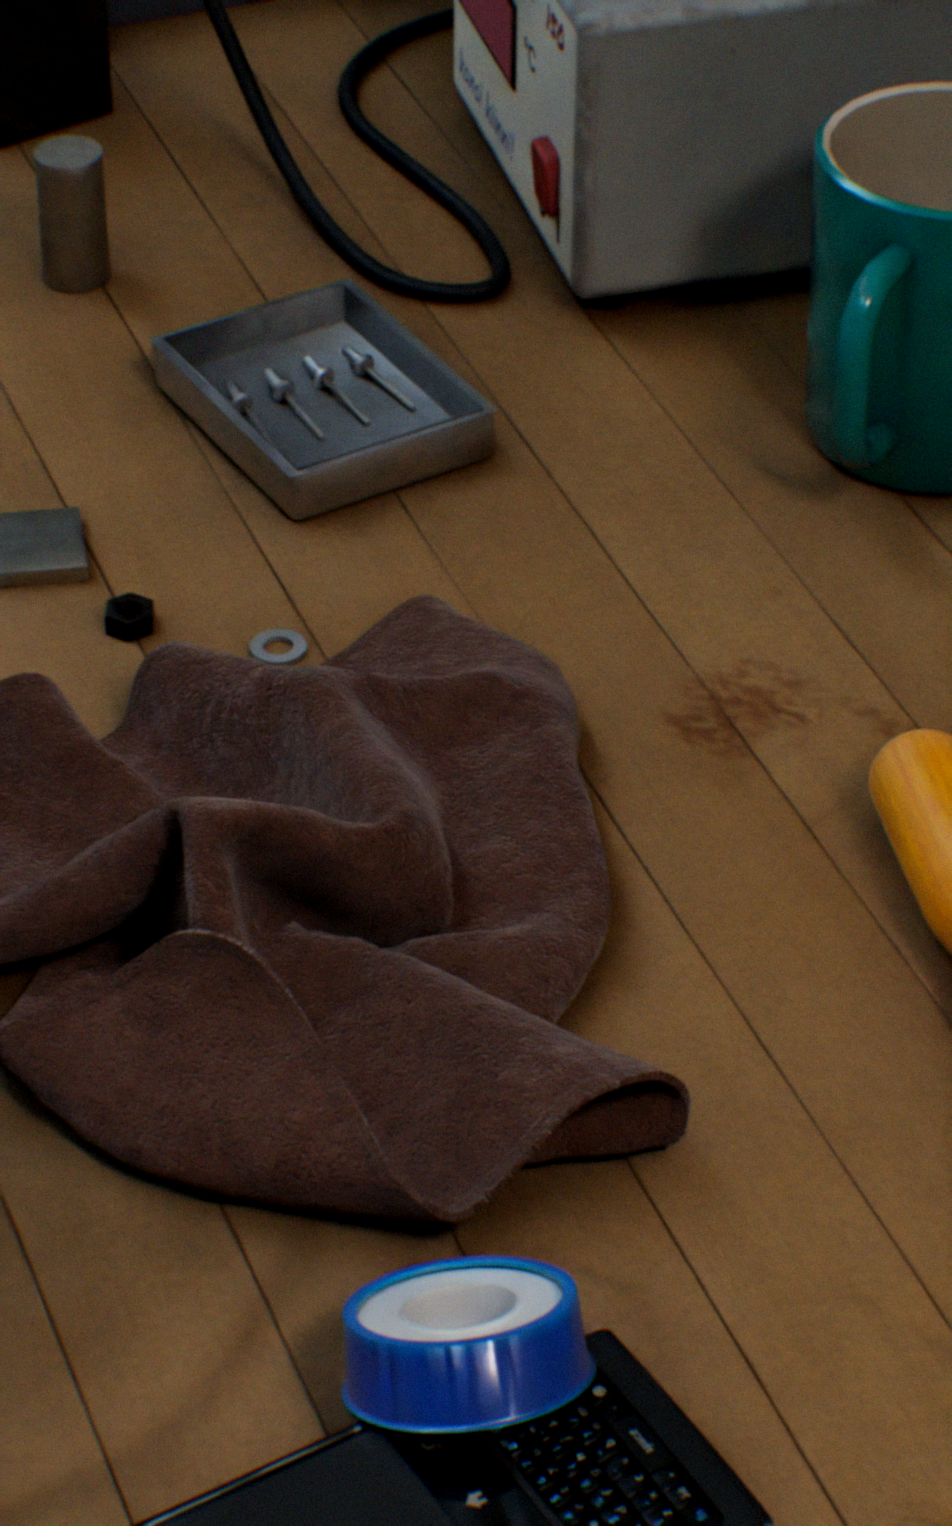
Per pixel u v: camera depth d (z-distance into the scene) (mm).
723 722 947
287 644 974
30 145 1200
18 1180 809
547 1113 789
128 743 932
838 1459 745
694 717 947
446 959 846
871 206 980
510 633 979
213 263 1138
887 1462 745
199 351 1078
